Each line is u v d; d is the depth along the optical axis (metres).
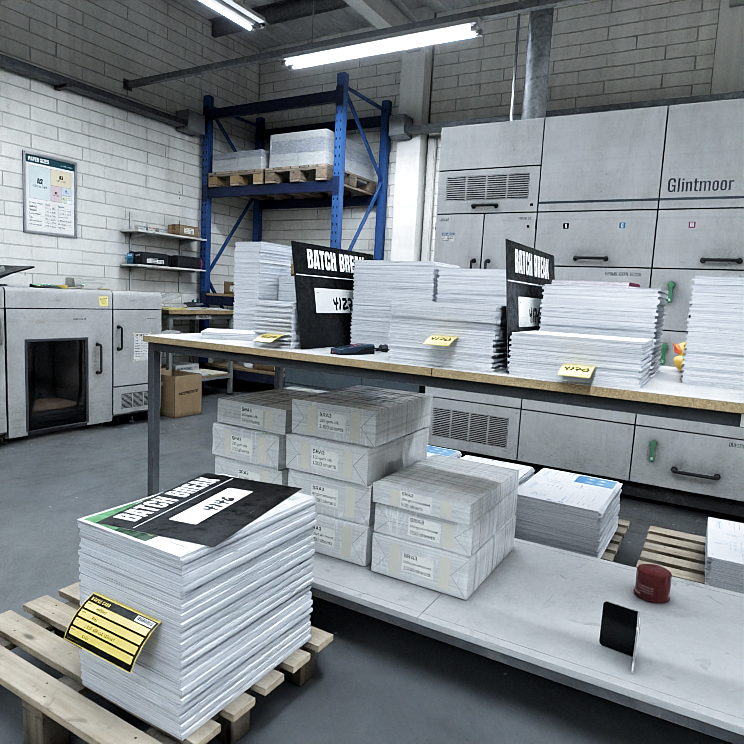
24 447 3.772
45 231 4.934
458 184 3.654
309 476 1.990
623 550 2.648
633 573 1.959
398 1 5.274
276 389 2.470
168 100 5.847
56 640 1.525
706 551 2.118
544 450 3.515
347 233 6.464
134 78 5.496
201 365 6.424
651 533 2.513
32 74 4.598
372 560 1.874
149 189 5.771
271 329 1.874
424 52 5.691
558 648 1.505
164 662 1.216
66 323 4.022
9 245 4.703
